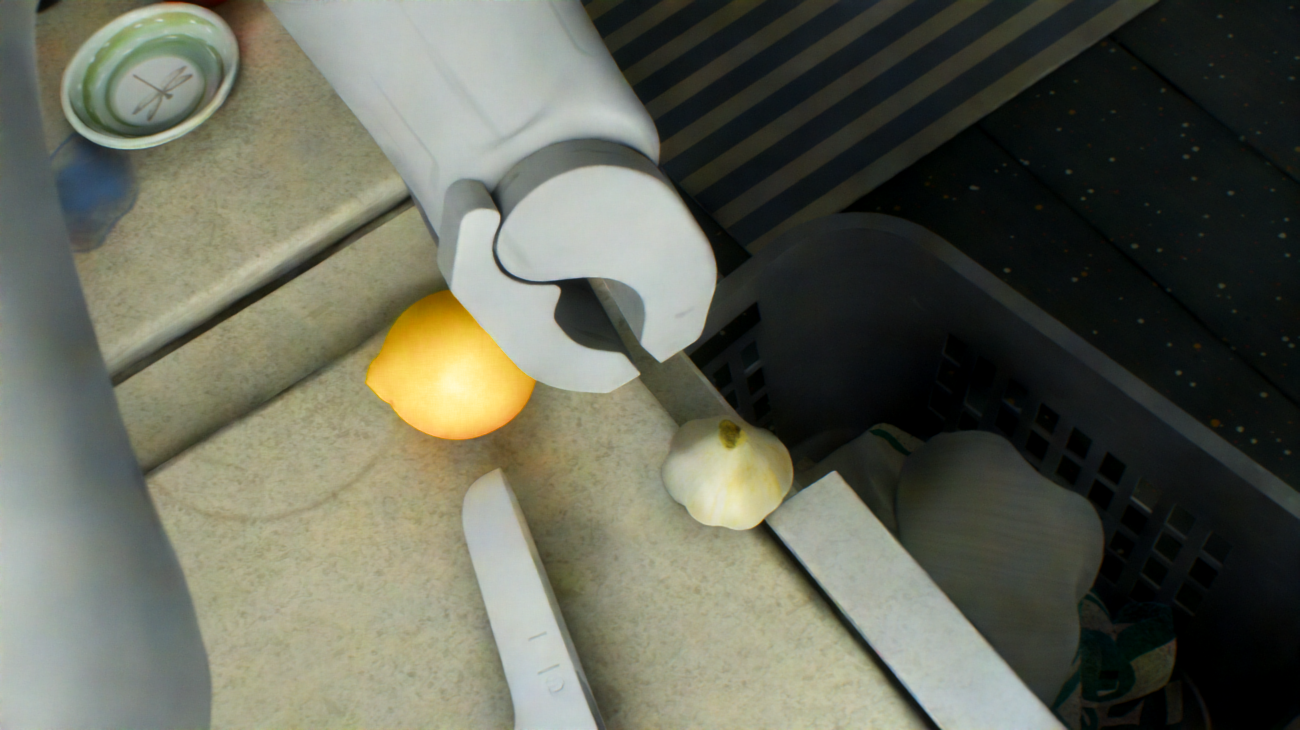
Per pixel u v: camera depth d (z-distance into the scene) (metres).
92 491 0.198
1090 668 1.440
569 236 0.450
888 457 1.478
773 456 0.640
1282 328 1.635
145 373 0.795
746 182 1.869
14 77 0.210
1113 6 1.868
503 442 0.700
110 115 0.875
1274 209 1.702
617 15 2.041
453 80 0.405
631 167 0.438
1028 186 1.787
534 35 0.409
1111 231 1.735
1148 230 1.725
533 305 0.468
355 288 0.790
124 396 0.791
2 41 0.209
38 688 0.189
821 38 1.946
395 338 0.674
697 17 2.008
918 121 1.854
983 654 0.602
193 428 0.772
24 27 0.217
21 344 0.194
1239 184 1.726
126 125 0.869
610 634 0.645
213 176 0.848
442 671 0.654
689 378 0.721
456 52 0.398
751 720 0.615
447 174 0.437
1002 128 1.831
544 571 0.658
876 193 1.829
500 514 0.642
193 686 0.228
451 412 0.664
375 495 0.702
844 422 1.682
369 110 0.423
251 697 0.669
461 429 0.672
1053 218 1.760
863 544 0.634
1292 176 1.716
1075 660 1.404
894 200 1.819
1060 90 1.839
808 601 0.633
